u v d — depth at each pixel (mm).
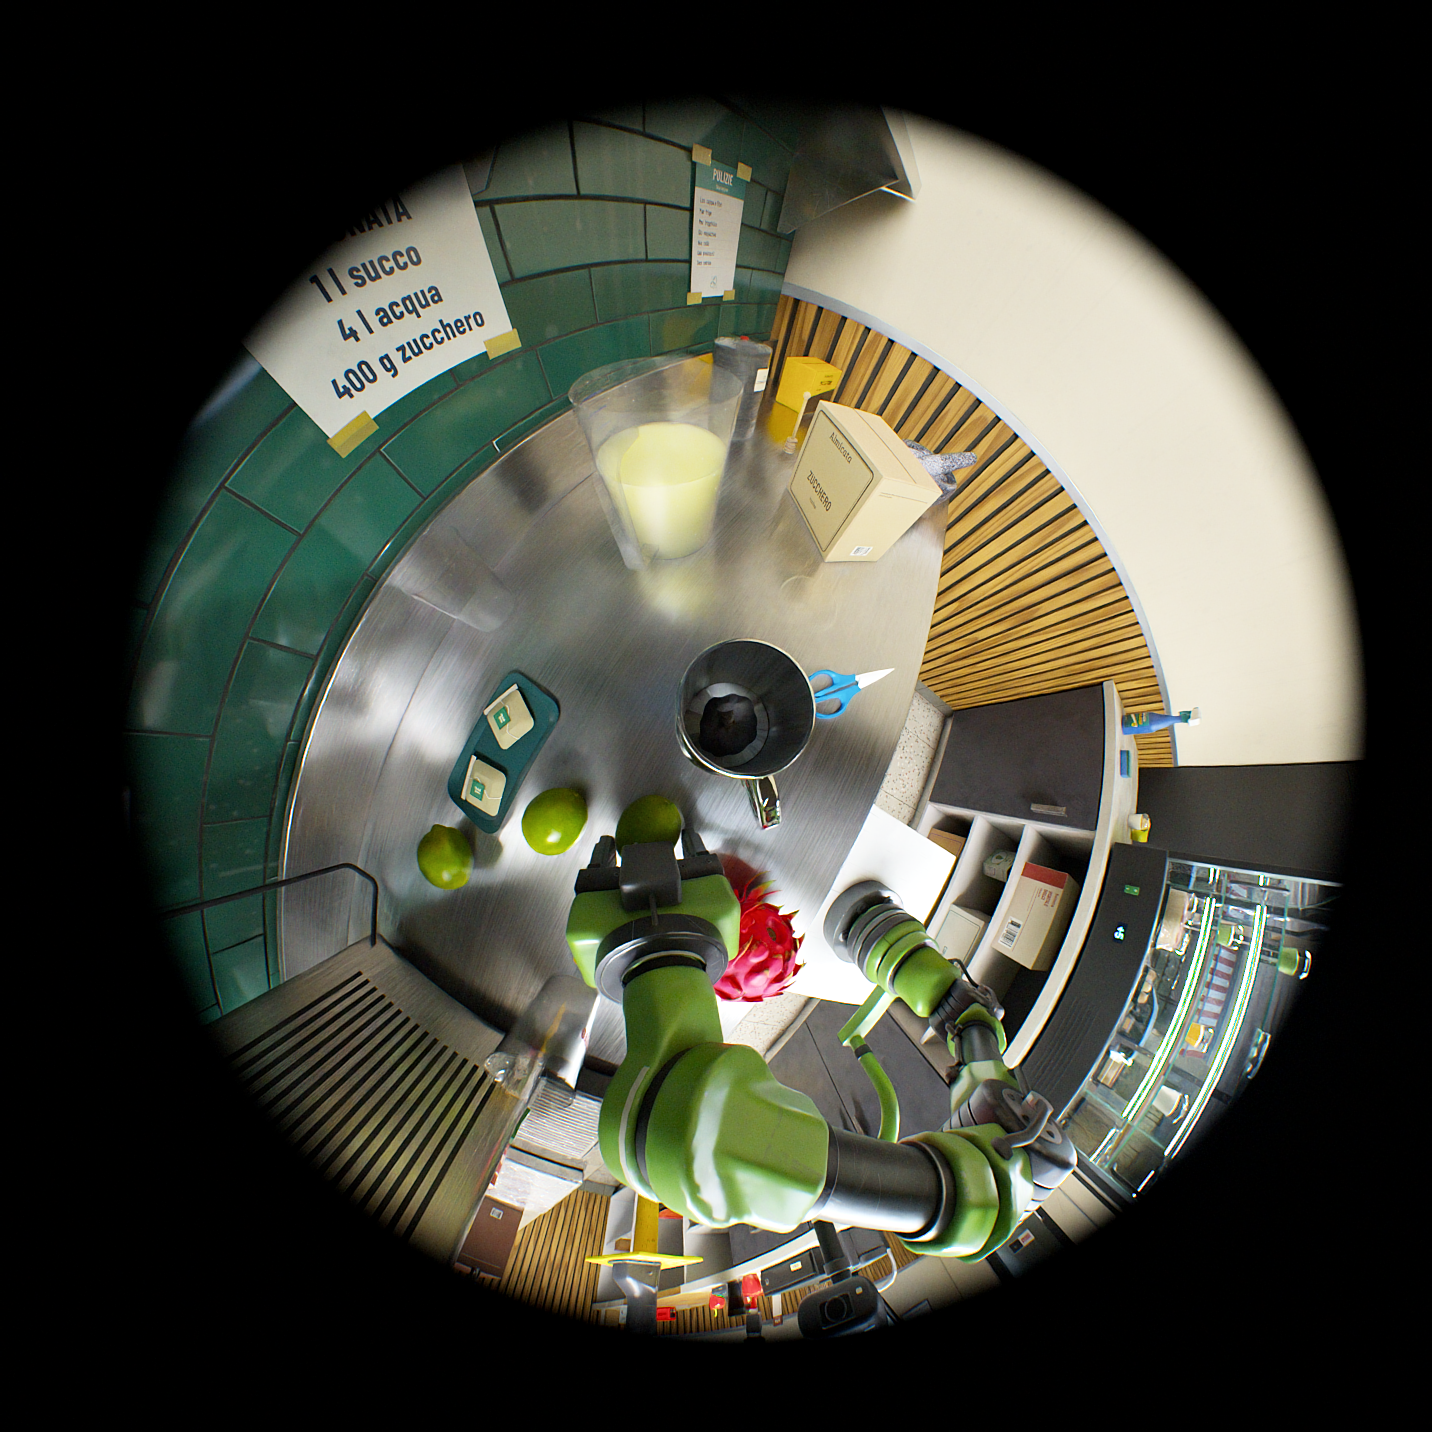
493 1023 147
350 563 86
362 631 112
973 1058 81
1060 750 618
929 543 366
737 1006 213
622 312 118
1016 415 222
